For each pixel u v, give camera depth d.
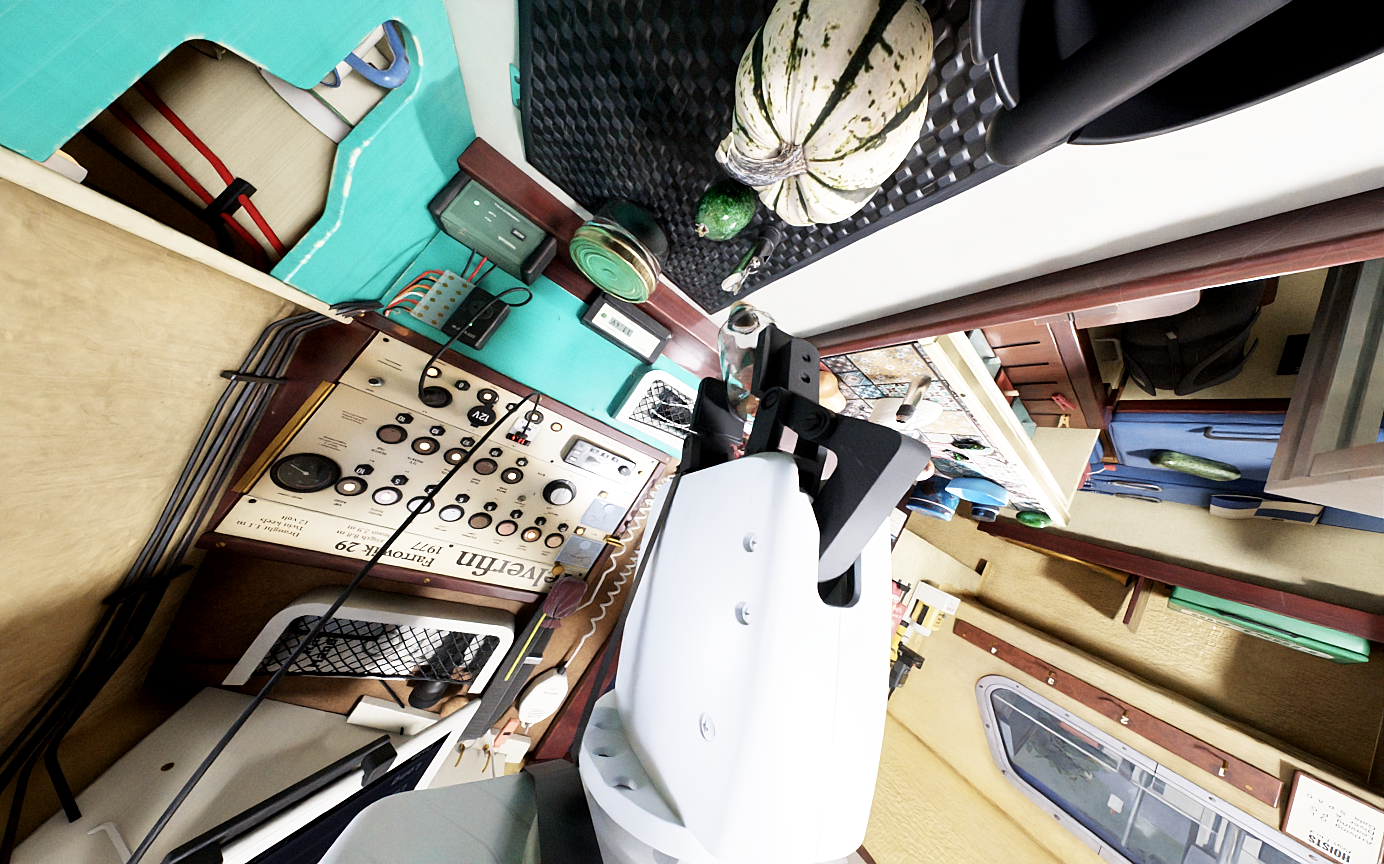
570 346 0.475
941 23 0.143
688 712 0.070
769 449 0.099
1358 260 0.138
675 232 0.346
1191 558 0.930
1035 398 0.764
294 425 0.341
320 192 0.338
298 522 0.358
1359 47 0.076
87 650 0.257
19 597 0.206
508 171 0.356
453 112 0.294
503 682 0.461
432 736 0.246
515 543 0.469
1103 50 0.085
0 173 0.122
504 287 0.426
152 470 0.252
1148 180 0.162
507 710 0.515
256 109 0.310
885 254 0.266
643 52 0.202
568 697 0.562
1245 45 0.091
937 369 0.423
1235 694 0.901
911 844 0.690
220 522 0.332
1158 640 1.032
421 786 0.265
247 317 0.272
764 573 0.070
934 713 1.009
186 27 0.138
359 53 0.224
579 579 0.504
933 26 0.144
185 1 0.134
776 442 0.100
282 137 0.321
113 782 0.264
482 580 0.456
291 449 0.347
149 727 0.311
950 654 1.079
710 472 0.111
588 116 0.260
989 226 0.213
